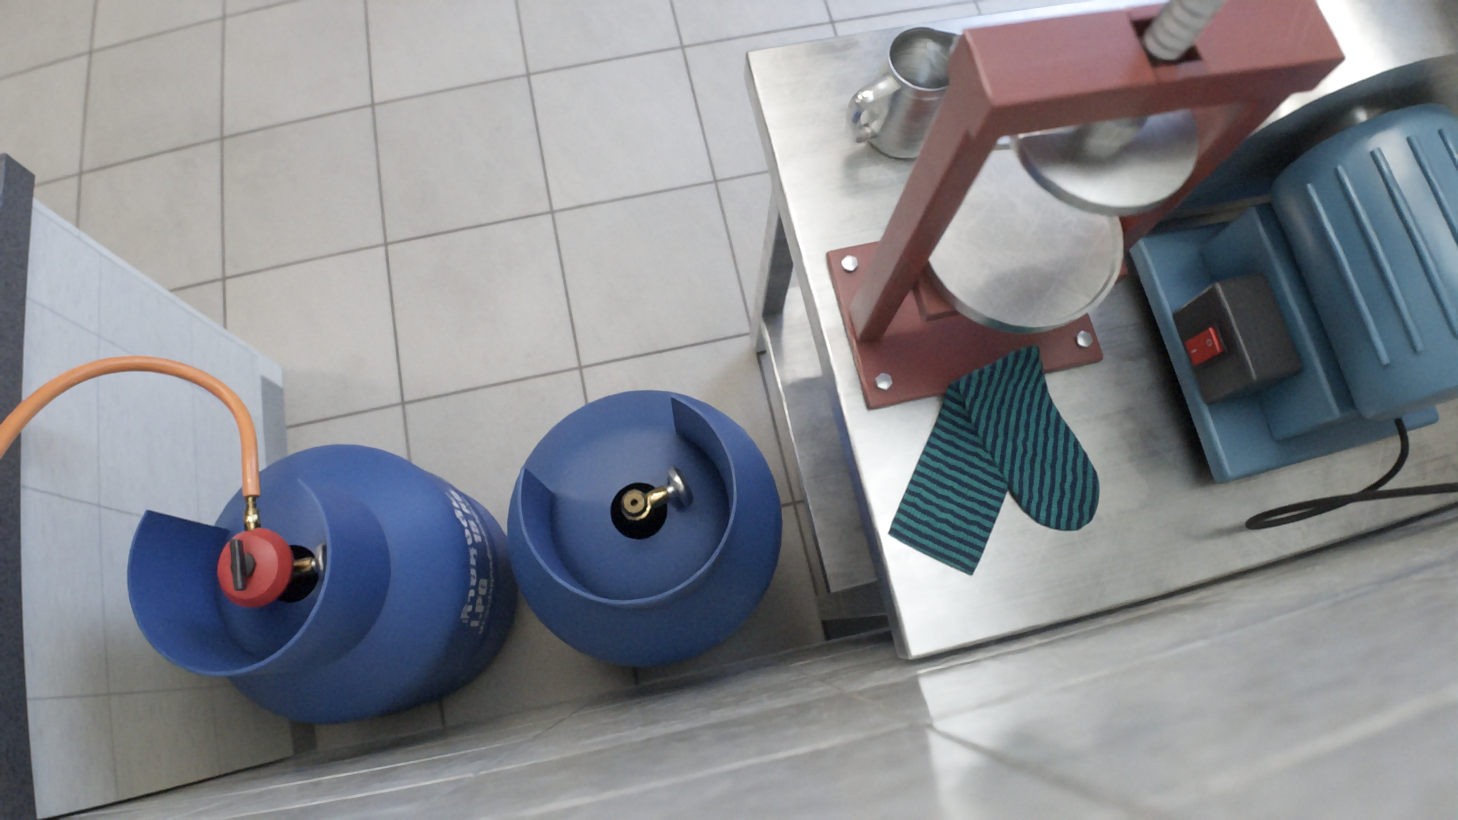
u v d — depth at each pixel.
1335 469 0.653
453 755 0.704
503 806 0.375
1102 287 0.547
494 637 1.100
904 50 0.687
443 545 0.915
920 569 0.627
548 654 1.268
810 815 0.239
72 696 0.735
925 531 0.632
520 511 0.734
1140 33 0.382
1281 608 0.403
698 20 1.608
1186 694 0.272
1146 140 0.427
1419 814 0.120
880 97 0.648
